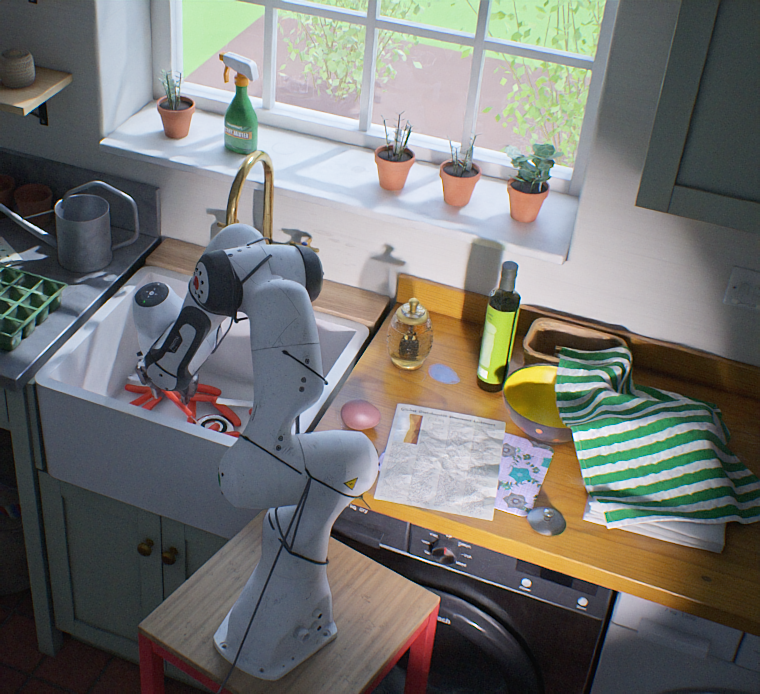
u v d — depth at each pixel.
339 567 2.224
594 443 2.272
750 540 2.169
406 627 2.116
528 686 2.354
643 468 2.245
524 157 2.573
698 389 2.515
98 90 2.788
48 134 2.919
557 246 2.529
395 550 2.364
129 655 2.898
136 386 2.813
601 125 2.339
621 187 2.389
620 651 2.260
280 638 2.010
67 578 2.835
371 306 2.720
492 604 2.332
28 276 2.690
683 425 2.232
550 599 2.258
